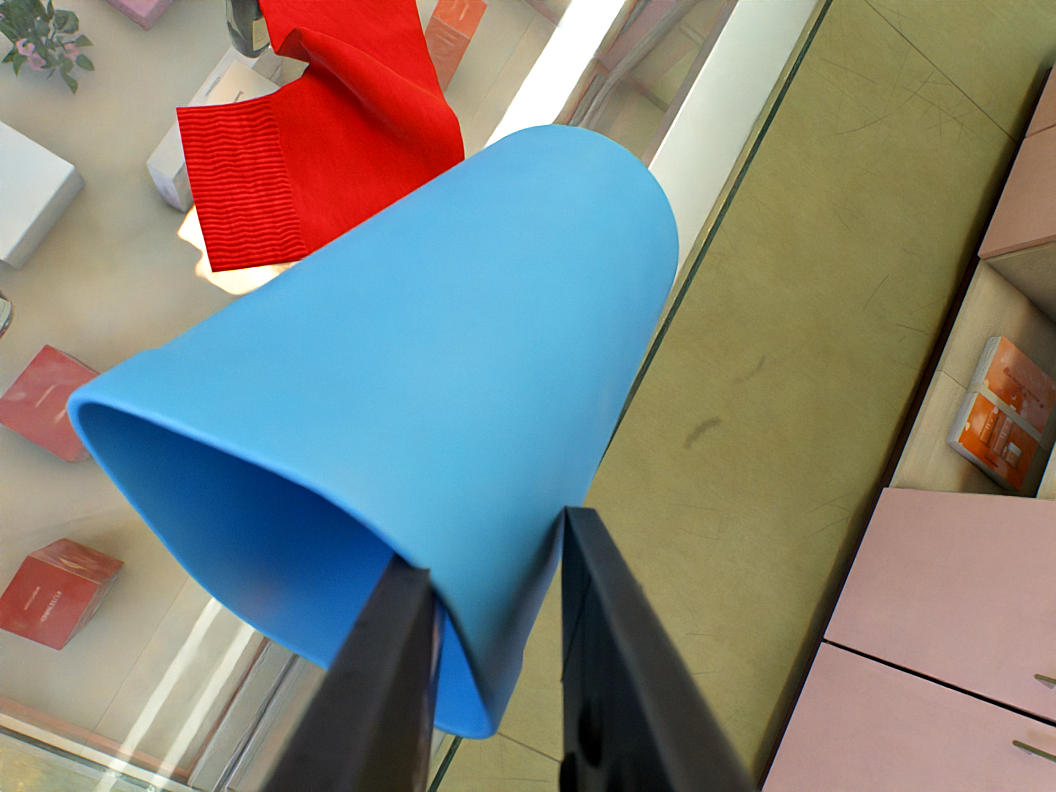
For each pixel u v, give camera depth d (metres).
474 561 0.077
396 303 0.093
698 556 1.432
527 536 0.091
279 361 0.085
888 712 1.214
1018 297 1.635
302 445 0.072
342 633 0.124
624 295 0.116
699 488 1.442
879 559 1.398
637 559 1.387
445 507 0.074
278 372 0.083
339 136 0.315
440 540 0.073
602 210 0.119
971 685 1.120
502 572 0.083
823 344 1.565
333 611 0.127
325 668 0.121
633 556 1.384
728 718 1.435
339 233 0.319
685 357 1.447
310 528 0.135
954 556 1.263
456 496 0.076
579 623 0.079
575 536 0.088
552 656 1.318
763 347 1.512
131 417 0.102
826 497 1.545
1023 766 1.000
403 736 0.055
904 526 1.389
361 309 0.092
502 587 0.084
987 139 1.769
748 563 1.470
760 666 1.467
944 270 1.697
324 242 0.317
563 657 0.094
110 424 0.100
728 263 1.494
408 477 0.073
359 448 0.073
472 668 0.083
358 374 0.082
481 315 0.092
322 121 0.310
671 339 1.439
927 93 1.710
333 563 0.133
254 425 0.075
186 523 0.118
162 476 0.111
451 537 0.074
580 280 0.107
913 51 1.702
